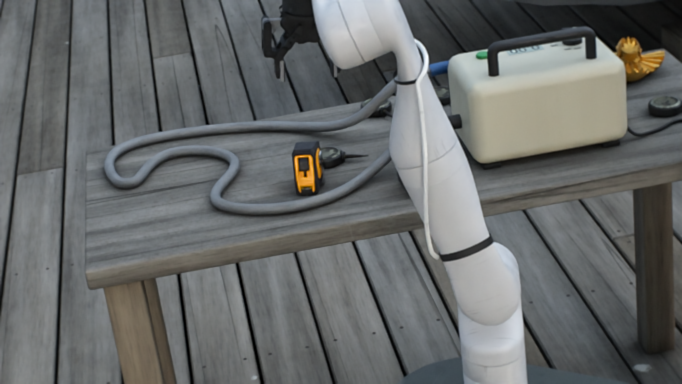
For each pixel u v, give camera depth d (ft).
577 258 10.428
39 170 13.260
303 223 6.966
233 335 10.034
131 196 7.519
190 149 7.891
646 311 9.009
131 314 6.999
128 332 7.038
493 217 11.206
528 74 7.100
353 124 7.775
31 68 16.016
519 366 6.470
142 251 6.905
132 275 6.838
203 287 10.744
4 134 14.229
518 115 7.130
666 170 7.082
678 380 8.844
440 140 5.935
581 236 10.731
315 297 10.383
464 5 16.138
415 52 5.823
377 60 14.837
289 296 10.452
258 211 7.080
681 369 8.950
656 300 8.980
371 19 5.690
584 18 15.234
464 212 6.056
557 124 7.187
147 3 17.790
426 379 7.453
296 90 14.341
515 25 15.309
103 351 10.059
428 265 10.640
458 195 6.024
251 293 10.567
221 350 9.866
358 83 14.292
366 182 7.311
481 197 6.986
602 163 7.166
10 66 16.183
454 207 6.036
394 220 6.947
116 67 15.673
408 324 9.869
